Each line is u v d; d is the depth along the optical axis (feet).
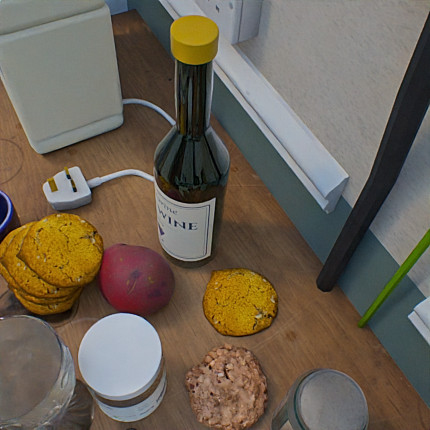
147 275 1.625
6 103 2.328
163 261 1.686
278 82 1.712
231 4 1.567
